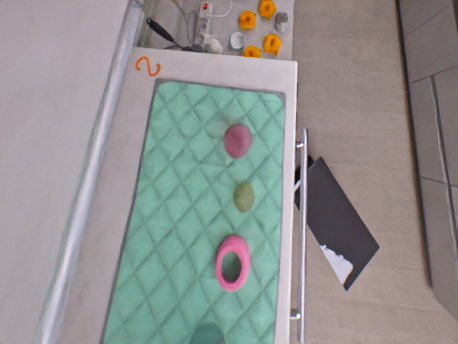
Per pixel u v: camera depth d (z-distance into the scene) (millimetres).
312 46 1951
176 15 1014
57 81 262
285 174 383
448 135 1312
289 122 408
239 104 409
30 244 242
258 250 345
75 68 284
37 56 238
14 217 225
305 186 443
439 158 1371
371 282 1476
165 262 344
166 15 1014
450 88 1318
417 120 1600
